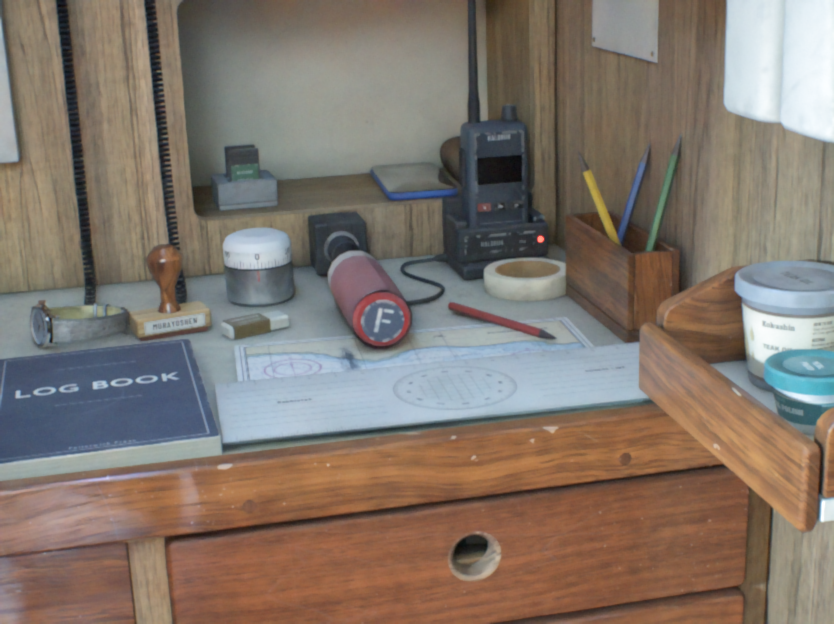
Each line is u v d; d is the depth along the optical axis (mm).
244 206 1307
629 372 955
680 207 1039
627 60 1118
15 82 1190
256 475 802
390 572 856
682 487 888
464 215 1260
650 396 811
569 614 905
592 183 1047
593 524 881
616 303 1048
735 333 823
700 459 869
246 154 1306
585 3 1205
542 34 1288
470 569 878
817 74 667
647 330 809
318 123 1440
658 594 908
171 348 1017
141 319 1081
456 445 826
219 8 1381
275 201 1315
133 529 794
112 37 1198
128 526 792
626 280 1021
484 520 861
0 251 1230
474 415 885
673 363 770
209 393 964
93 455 824
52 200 1228
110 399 913
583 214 1151
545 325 1078
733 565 916
